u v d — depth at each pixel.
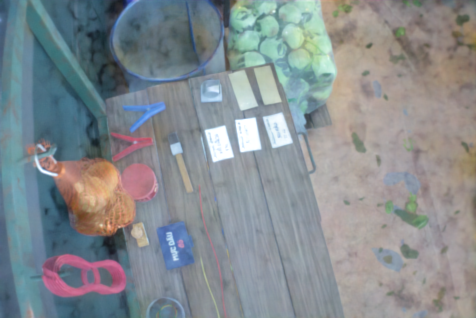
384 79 1.991
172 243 1.001
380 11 2.121
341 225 1.775
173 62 1.920
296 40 1.556
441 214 1.790
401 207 1.800
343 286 1.696
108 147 1.117
